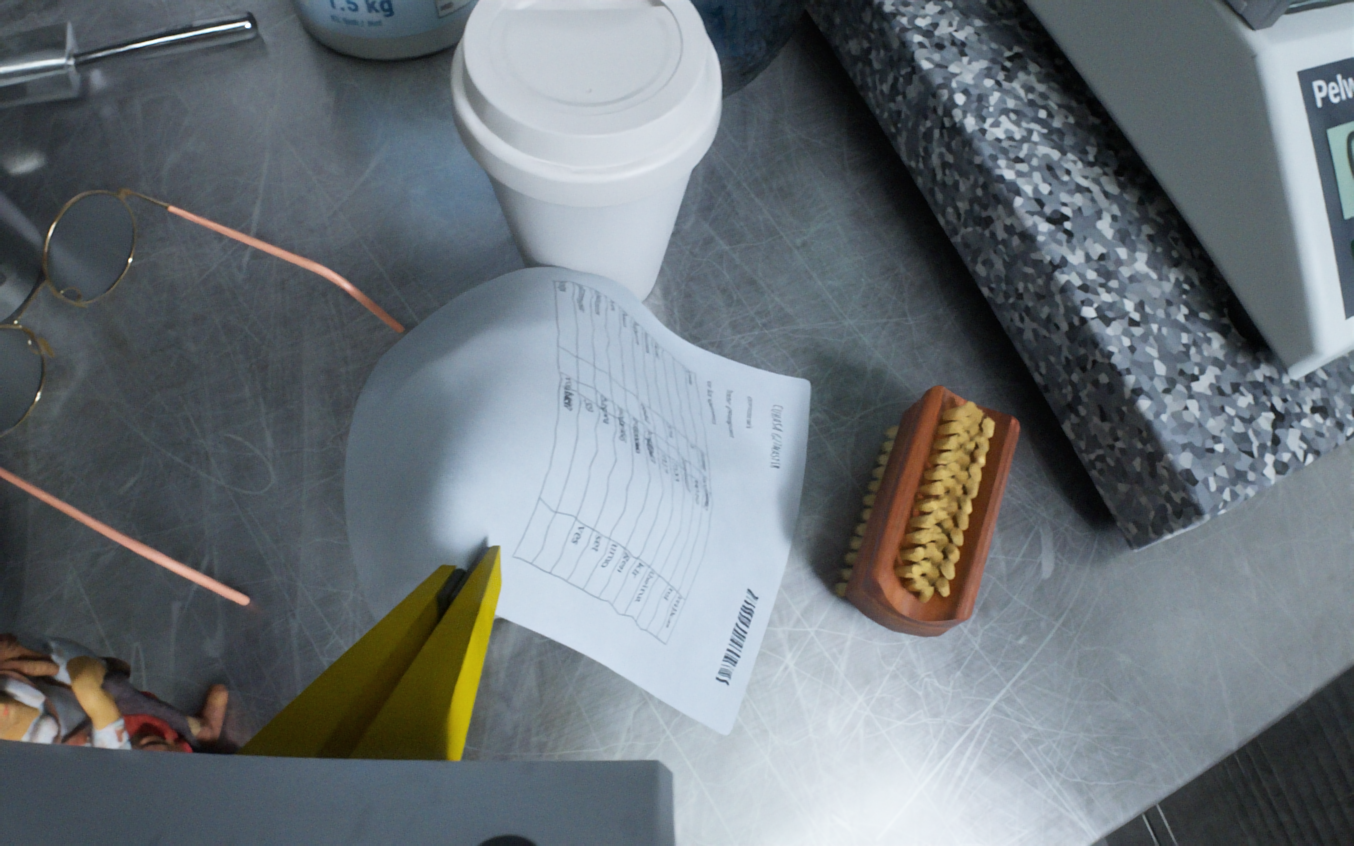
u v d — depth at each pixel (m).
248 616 0.297
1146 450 0.295
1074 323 0.311
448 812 0.071
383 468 0.228
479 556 0.191
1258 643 0.324
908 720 0.303
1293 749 0.748
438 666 0.133
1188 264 0.317
